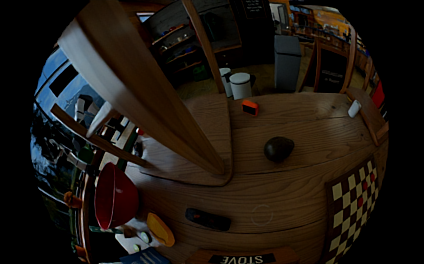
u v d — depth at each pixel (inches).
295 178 7.79
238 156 11.56
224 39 67.97
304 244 3.29
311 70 28.71
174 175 11.79
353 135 5.11
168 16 46.44
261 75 65.76
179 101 3.09
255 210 7.81
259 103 14.60
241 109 15.18
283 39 28.52
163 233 7.54
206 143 5.33
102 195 10.24
